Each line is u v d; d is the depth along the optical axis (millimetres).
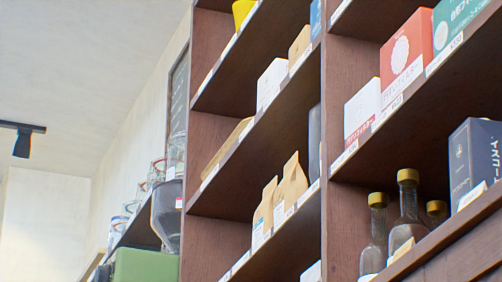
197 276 2976
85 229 5661
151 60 4785
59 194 5688
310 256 2470
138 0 4410
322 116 2214
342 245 2109
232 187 2885
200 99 3094
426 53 1927
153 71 4848
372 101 2092
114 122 5256
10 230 5550
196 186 3068
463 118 1933
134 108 5083
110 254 3962
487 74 1809
